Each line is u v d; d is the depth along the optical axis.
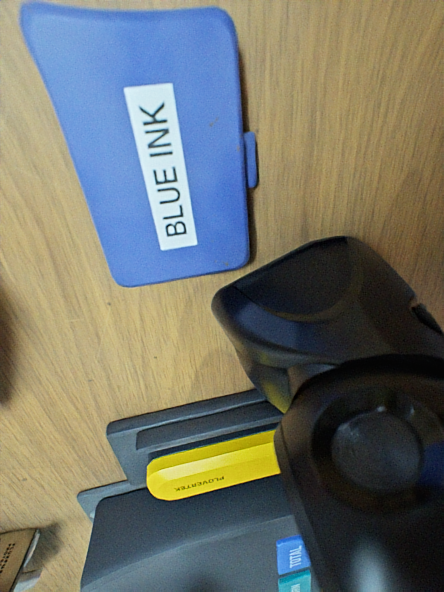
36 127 0.126
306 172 0.156
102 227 0.135
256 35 0.125
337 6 0.126
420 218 0.183
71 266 0.158
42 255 0.153
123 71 0.109
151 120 0.118
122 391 0.209
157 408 0.224
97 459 0.240
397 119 0.151
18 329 0.171
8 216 0.141
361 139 0.153
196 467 0.207
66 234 0.150
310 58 0.132
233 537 0.232
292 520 0.237
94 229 0.151
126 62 0.108
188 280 0.175
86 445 0.229
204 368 0.213
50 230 0.147
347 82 0.139
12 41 0.115
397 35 0.135
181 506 0.245
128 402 0.215
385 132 0.154
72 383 0.197
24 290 0.160
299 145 0.149
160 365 0.204
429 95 0.149
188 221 0.140
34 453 0.223
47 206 0.142
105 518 0.244
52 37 0.103
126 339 0.188
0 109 0.122
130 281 0.150
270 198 0.160
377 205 0.173
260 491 0.249
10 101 0.122
